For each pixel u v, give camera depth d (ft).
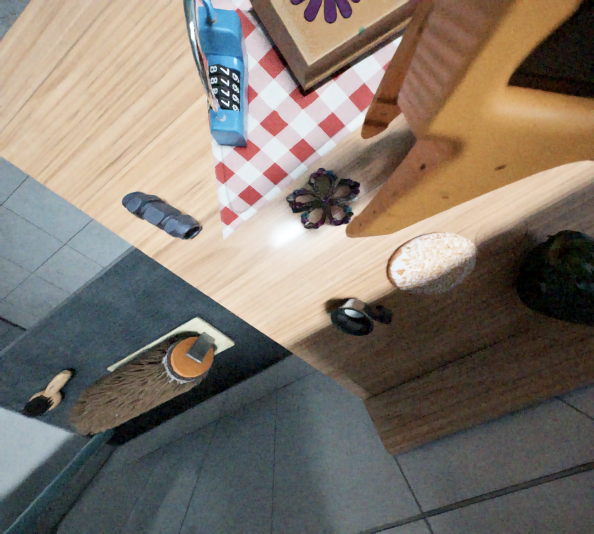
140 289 1.055
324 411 0.907
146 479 1.215
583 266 0.440
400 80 0.175
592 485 0.406
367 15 0.304
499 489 0.465
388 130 0.435
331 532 0.564
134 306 1.098
